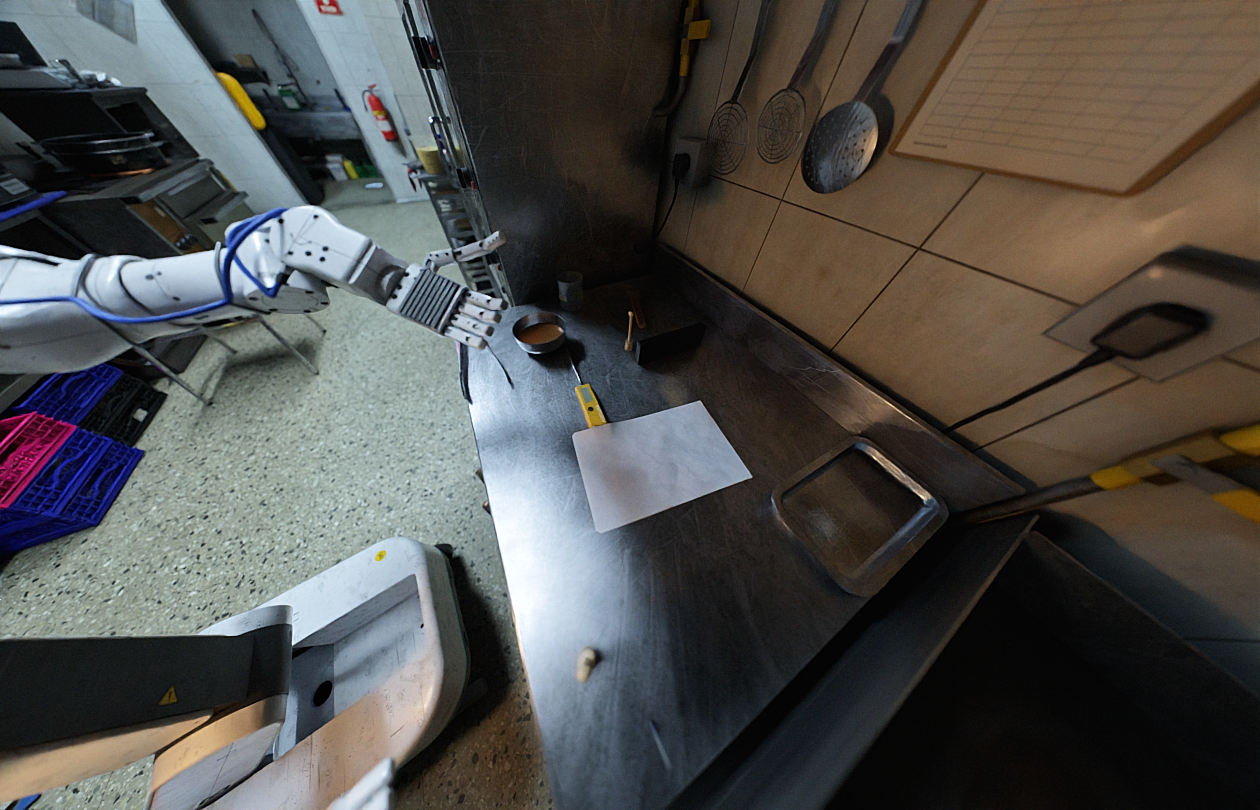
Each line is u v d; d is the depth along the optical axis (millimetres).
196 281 318
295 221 326
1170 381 271
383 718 605
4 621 950
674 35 571
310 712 708
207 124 2935
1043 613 344
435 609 745
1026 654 327
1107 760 275
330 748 576
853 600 359
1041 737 284
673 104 632
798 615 348
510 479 454
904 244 408
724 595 359
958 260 366
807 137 467
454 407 1628
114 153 1677
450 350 1956
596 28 512
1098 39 240
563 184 664
